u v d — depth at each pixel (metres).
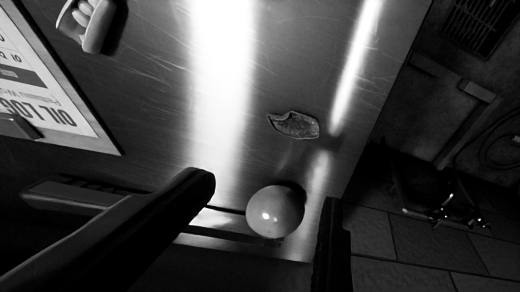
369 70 0.170
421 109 0.996
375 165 0.932
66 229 0.331
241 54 0.160
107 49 0.156
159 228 0.069
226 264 0.383
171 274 0.340
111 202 0.240
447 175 1.190
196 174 0.088
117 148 0.216
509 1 0.740
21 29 0.143
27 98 0.176
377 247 0.561
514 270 0.730
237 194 0.277
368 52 0.161
